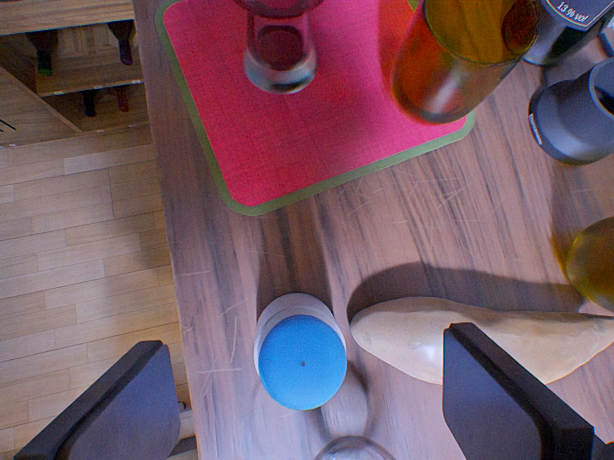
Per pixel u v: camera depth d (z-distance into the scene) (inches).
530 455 2.09
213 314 9.26
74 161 45.34
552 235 10.40
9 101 42.69
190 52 10.80
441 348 7.48
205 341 9.11
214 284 9.43
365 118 10.72
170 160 10.10
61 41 35.45
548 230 10.42
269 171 10.14
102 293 42.09
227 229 9.78
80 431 2.20
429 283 9.84
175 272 9.43
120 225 43.98
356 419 8.95
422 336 7.59
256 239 9.77
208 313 9.26
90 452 2.24
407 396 9.15
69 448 2.08
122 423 2.61
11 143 41.64
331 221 10.03
